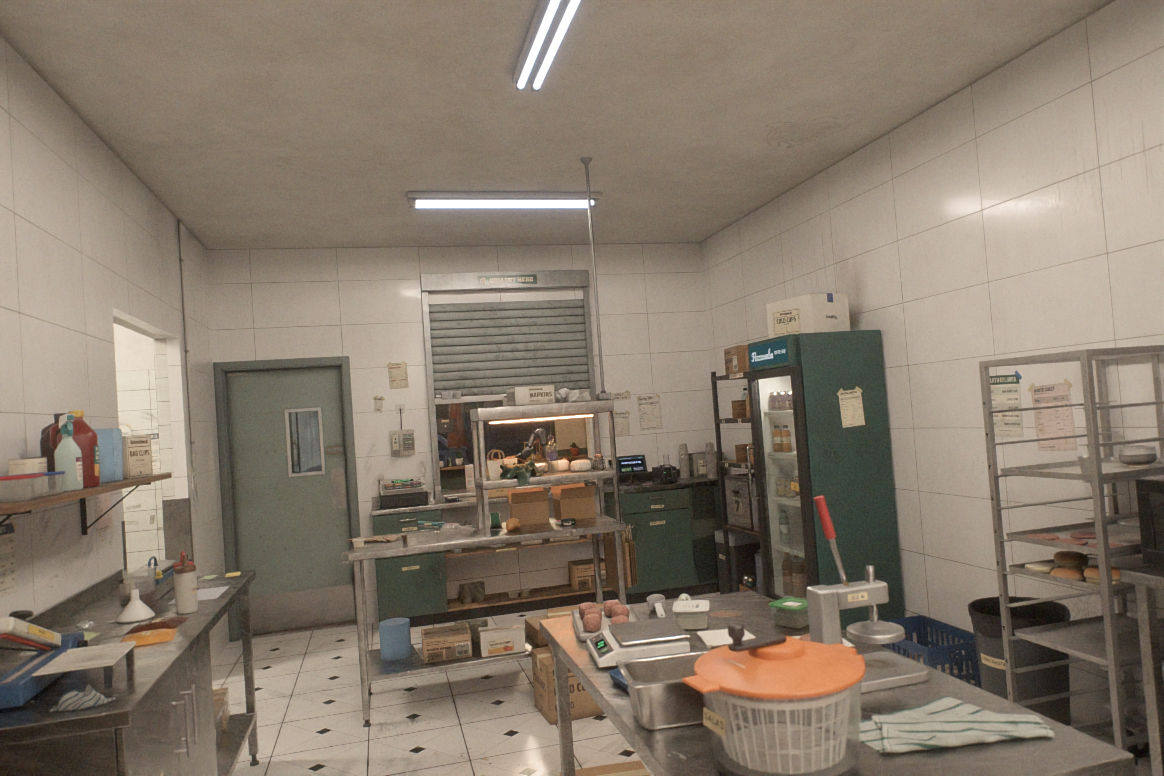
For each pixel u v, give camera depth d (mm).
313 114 3645
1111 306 3203
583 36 3082
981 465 3952
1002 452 3814
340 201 5046
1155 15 2952
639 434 6891
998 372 3806
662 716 1579
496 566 6520
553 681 3918
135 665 2253
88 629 2729
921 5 3030
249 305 6125
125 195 4092
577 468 4473
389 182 4730
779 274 5781
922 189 4244
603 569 6439
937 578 4322
